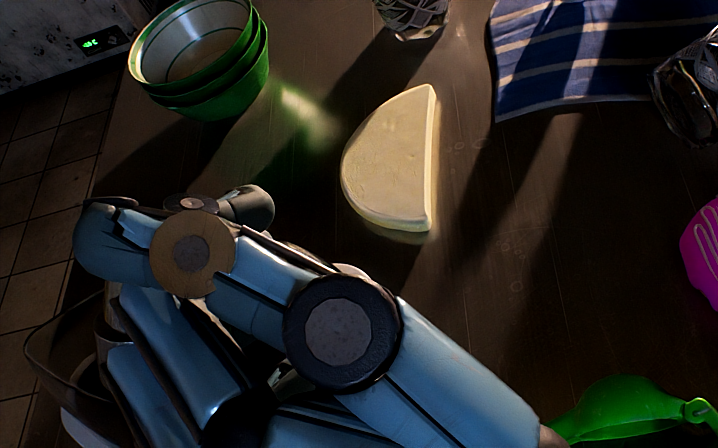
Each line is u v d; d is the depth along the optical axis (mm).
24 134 2572
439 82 743
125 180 834
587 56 690
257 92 804
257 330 155
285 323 150
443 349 149
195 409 152
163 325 169
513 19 754
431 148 695
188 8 832
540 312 559
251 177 762
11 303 2082
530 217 611
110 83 2563
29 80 2639
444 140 695
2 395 1889
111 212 162
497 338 559
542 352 540
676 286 532
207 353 160
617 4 715
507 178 643
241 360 159
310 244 680
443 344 150
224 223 156
